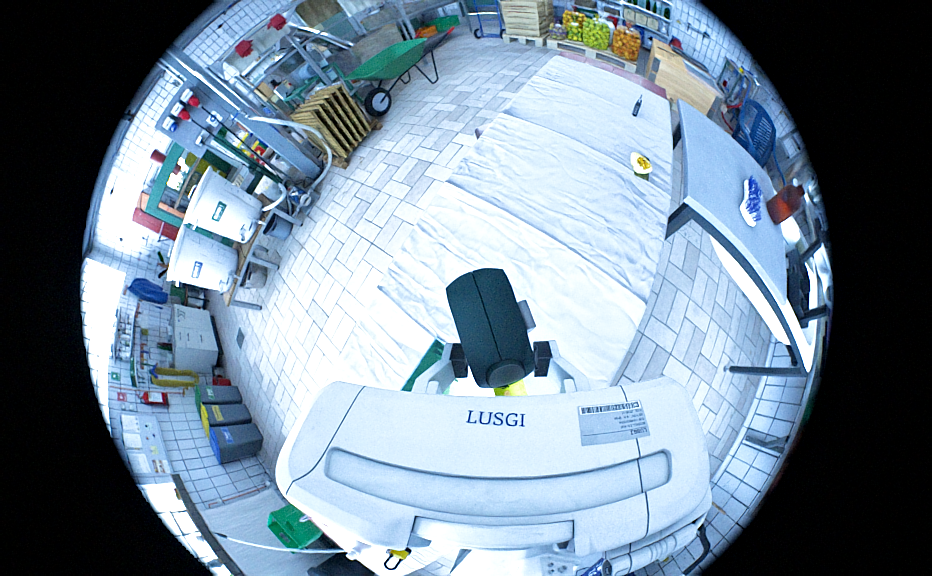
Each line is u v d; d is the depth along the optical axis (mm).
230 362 1811
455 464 66
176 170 694
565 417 75
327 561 601
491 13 2477
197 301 2237
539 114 475
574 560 244
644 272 337
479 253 433
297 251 1700
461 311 116
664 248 965
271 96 1899
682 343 831
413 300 447
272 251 1847
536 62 1572
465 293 120
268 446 1401
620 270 355
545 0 1079
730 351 669
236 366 1745
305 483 50
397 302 455
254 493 936
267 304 1702
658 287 943
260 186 2430
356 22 2064
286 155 1466
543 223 412
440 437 77
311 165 1761
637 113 386
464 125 1519
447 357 130
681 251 924
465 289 121
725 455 434
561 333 363
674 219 418
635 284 339
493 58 1743
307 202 1691
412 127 1671
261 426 1468
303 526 622
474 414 85
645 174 369
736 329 675
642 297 329
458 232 454
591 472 53
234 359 1779
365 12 1951
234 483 839
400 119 1756
